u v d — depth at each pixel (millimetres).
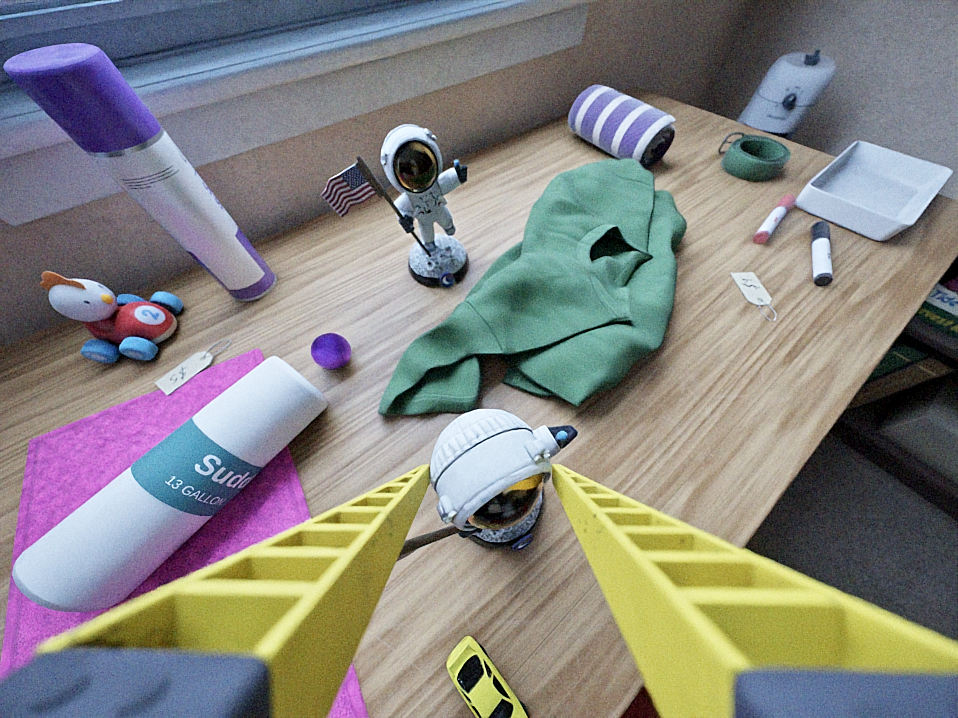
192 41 390
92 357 358
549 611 245
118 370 367
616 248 426
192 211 318
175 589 59
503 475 131
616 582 78
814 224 464
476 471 134
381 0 470
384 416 331
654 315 338
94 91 236
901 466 973
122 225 403
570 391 309
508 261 409
